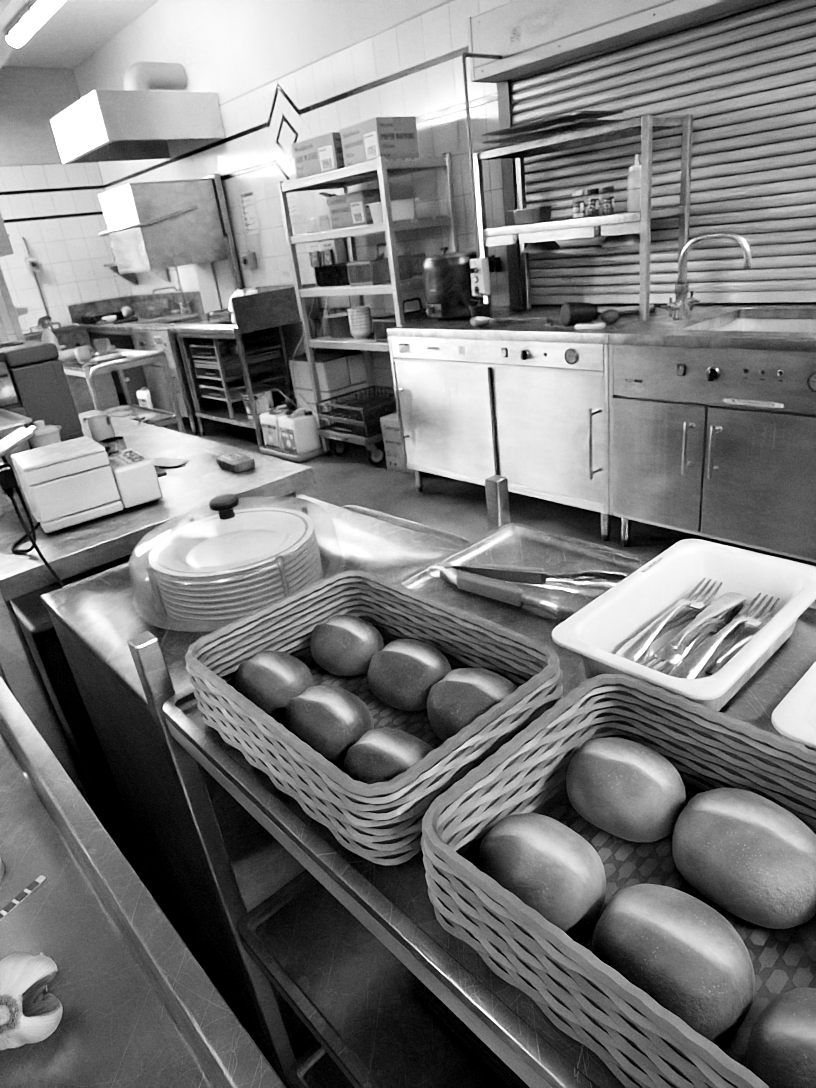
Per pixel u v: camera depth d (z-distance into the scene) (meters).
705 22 2.622
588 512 3.363
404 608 0.738
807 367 2.155
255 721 0.569
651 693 0.532
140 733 0.922
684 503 2.629
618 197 3.121
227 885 0.831
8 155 6.441
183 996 0.391
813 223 2.602
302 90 4.416
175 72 5.223
